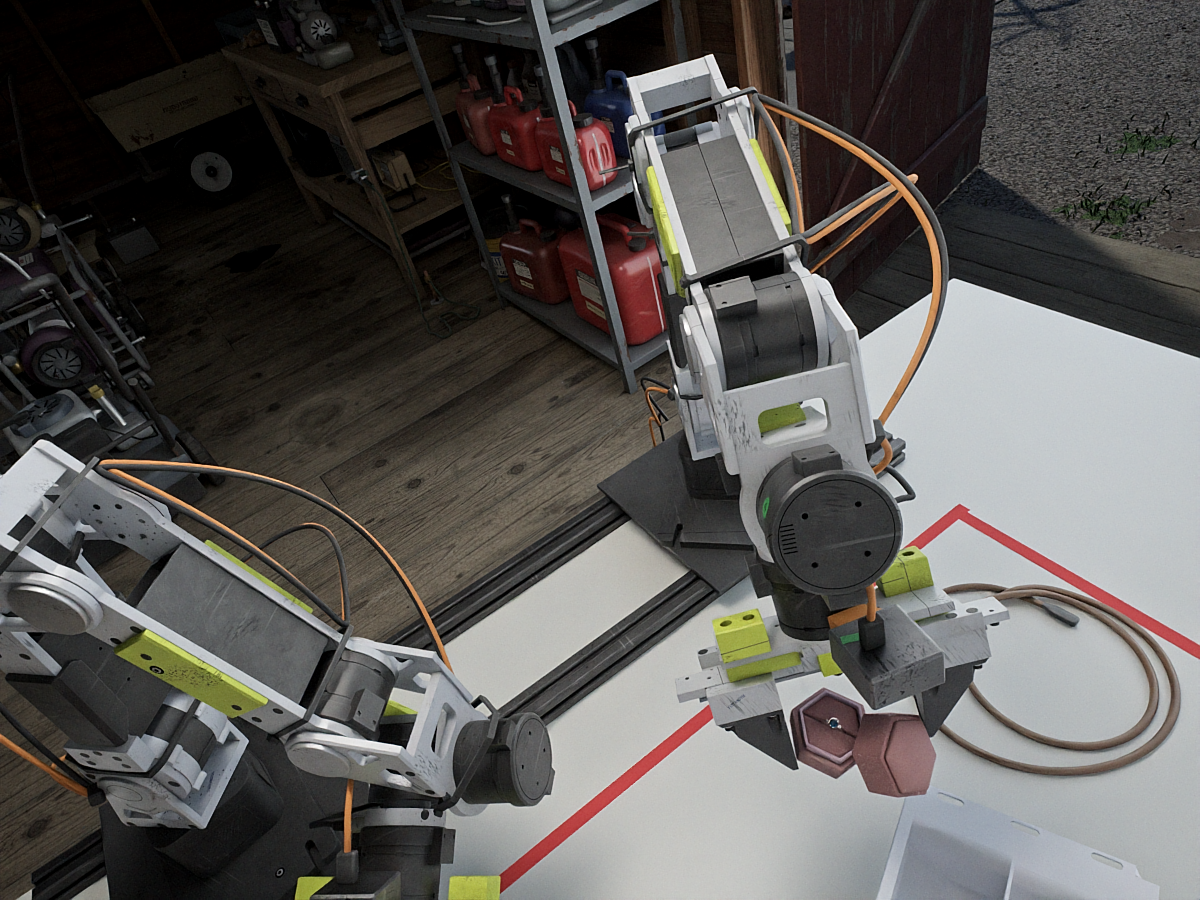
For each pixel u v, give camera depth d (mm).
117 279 3853
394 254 3167
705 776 695
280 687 497
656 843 663
